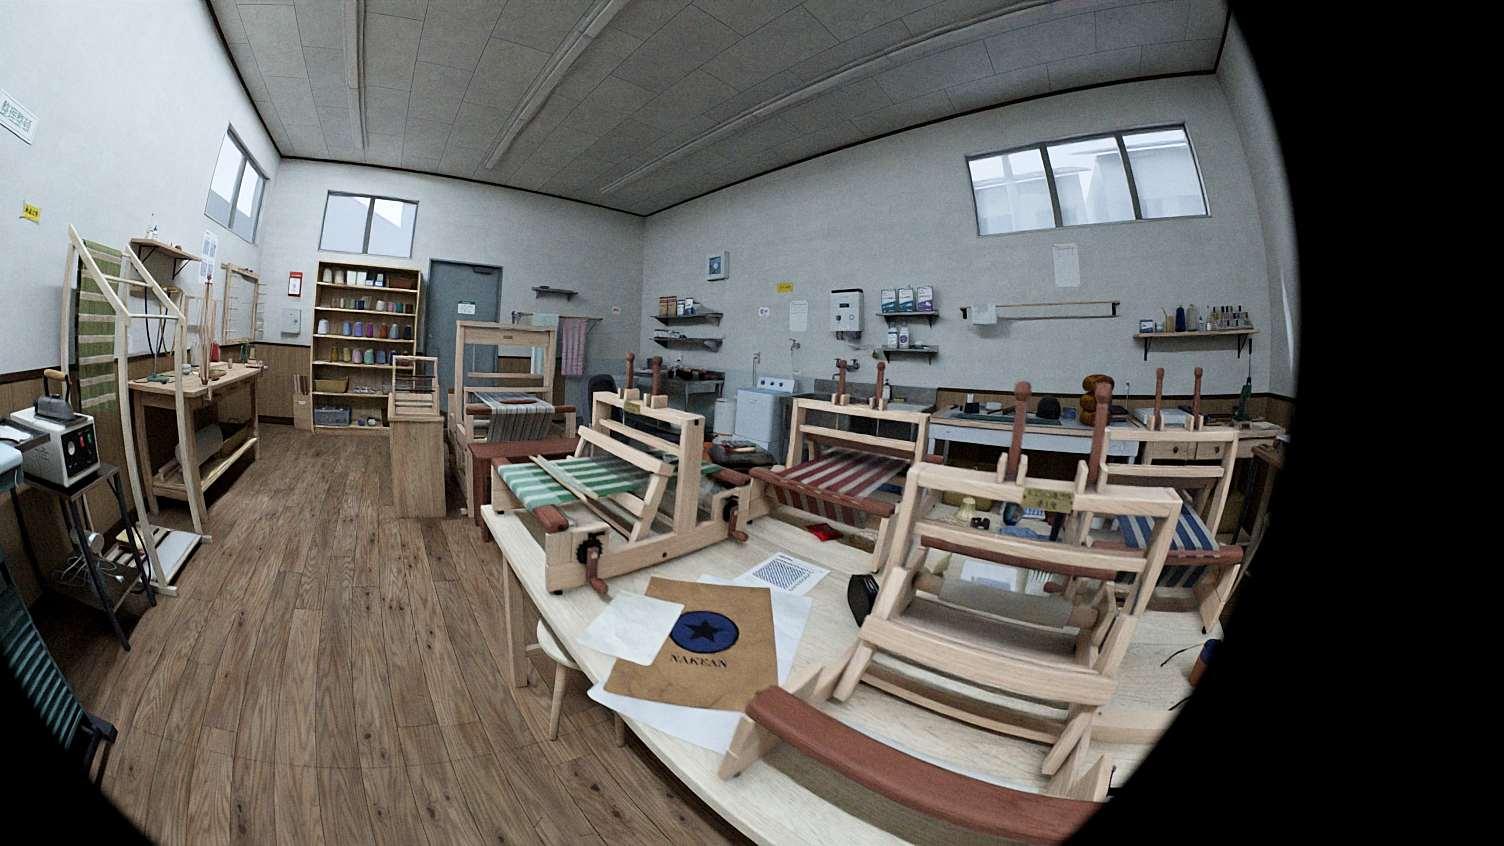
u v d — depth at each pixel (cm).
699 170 422.0
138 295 118.3
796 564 74.1
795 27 184.1
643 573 75.0
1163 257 70.5
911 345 259.7
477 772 56.2
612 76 261.3
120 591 39.2
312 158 365.6
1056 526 37.8
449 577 159.6
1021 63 130.2
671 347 531.7
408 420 217.5
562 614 59.3
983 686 22.2
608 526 71.4
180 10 84.4
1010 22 103.6
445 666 99.5
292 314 353.7
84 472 40.8
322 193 375.7
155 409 134.0
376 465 294.1
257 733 37.4
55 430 30.7
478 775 55.1
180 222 159.1
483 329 284.5
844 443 97.0
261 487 195.1
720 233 464.3
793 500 89.3
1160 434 19.7
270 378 341.6
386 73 239.1
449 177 455.6
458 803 43.4
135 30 57.1
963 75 170.7
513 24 203.2
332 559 147.4
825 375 331.3
